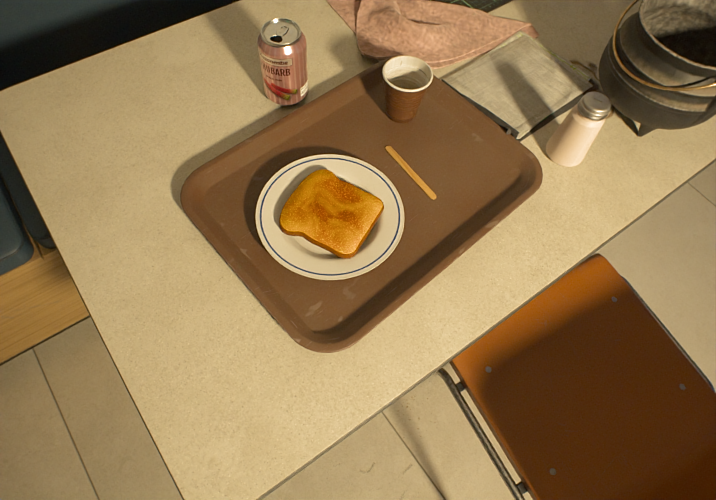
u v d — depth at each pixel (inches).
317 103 28.26
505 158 27.91
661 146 29.27
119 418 47.35
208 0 46.48
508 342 34.88
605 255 59.33
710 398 33.80
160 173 26.26
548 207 26.65
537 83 30.82
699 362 53.47
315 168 25.99
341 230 23.85
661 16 28.75
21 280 39.53
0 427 46.29
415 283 23.19
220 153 27.11
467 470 46.95
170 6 44.68
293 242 24.06
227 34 31.73
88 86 28.93
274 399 21.03
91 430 46.68
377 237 24.26
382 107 29.24
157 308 22.66
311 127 28.19
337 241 23.55
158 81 29.43
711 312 56.47
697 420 32.97
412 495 45.65
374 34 32.14
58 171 25.95
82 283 23.02
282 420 20.64
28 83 28.79
